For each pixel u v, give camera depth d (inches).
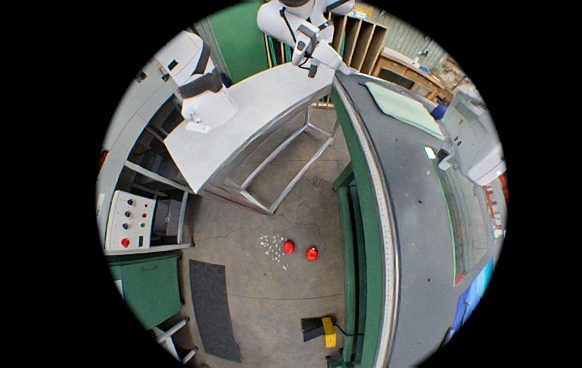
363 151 8.43
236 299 28.90
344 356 18.38
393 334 3.50
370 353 4.43
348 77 10.92
